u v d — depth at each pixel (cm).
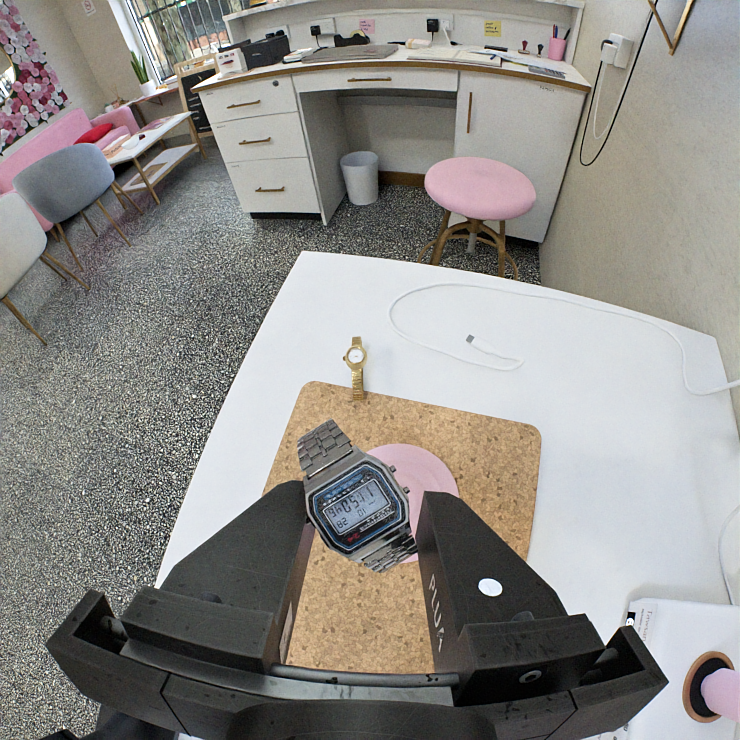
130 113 221.3
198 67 184.0
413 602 22.4
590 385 29.4
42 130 191.2
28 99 162.5
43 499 106.0
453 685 6.1
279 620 7.3
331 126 136.0
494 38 93.8
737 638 13.0
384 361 32.4
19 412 129.1
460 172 86.3
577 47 78.2
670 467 24.6
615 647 6.5
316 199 147.0
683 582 19.7
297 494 12.7
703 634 13.9
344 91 133.0
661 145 40.8
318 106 118.9
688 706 11.6
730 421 25.5
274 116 111.2
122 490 106.5
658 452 25.5
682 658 13.5
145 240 180.4
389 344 33.3
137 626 5.5
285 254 154.5
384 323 34.5
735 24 18.1
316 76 93.7
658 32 33.6
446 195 82.5
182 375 127.5
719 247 29.5
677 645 14.1
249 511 11.3
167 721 5.1
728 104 23.1
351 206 168.7
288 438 29.3
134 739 15.4
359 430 29.1
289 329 35.3
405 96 124.3
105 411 123.4
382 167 169.6
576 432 27.4
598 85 65.6
